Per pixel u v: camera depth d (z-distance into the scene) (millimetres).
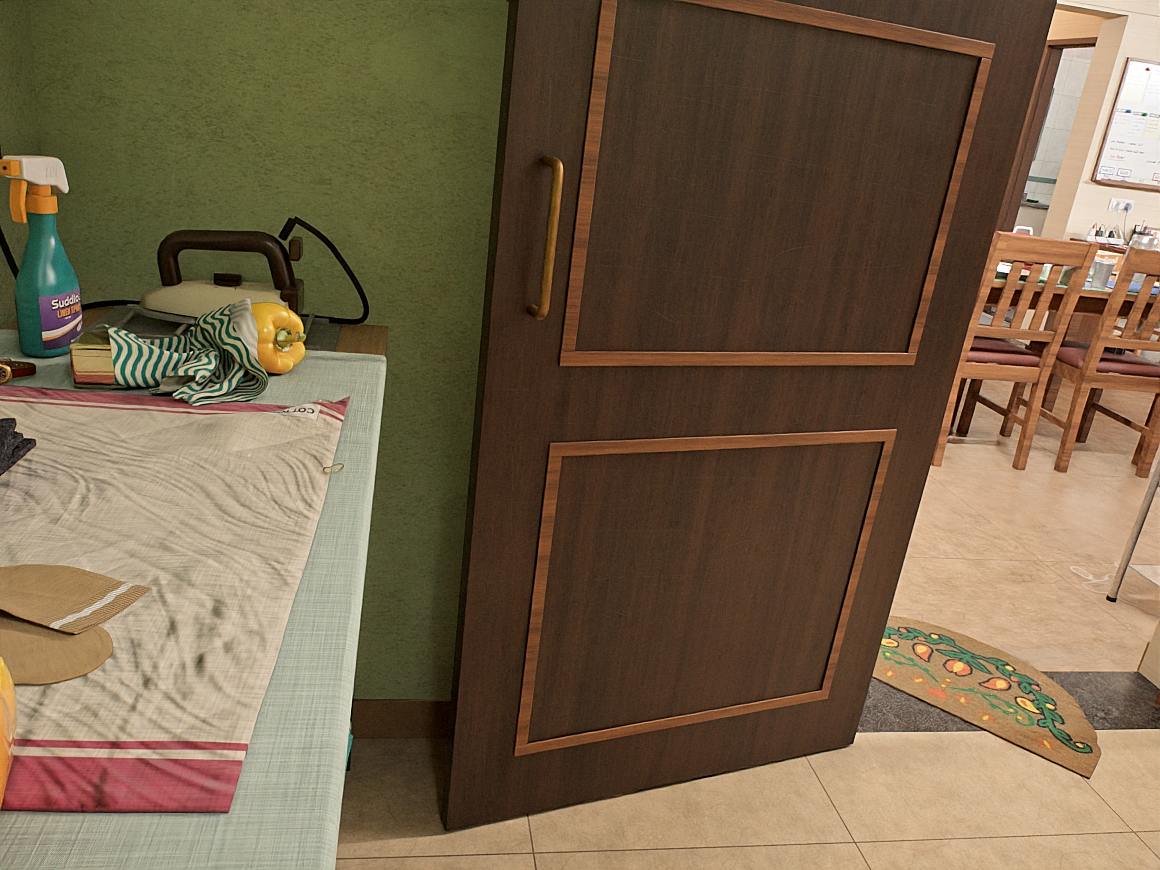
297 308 1279
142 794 457
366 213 1440
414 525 1652
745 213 1361
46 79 1303
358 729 1786
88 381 981
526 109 1177
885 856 1665
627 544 1507
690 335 1403
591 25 1169
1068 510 3431
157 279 1428
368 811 1621
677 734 1724
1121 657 2444
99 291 1421
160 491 772
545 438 1371
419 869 1515
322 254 1453
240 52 1329
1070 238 6073
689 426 1467
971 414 4155
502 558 1422
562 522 1440
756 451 1541
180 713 515
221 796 462
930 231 1511
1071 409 3784
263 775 483
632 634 1586
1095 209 6035
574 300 1301
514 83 1159
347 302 1487
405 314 1509
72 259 1397
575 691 1584
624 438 1427
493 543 1405
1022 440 3776
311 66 1351
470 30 1366
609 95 1213
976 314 3513
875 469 1667
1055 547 3088
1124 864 1715
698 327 1404
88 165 1353
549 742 1599
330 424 956
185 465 821
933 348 1611
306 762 496
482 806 1599
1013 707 2153
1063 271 3640
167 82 1329
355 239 1452
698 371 1434
